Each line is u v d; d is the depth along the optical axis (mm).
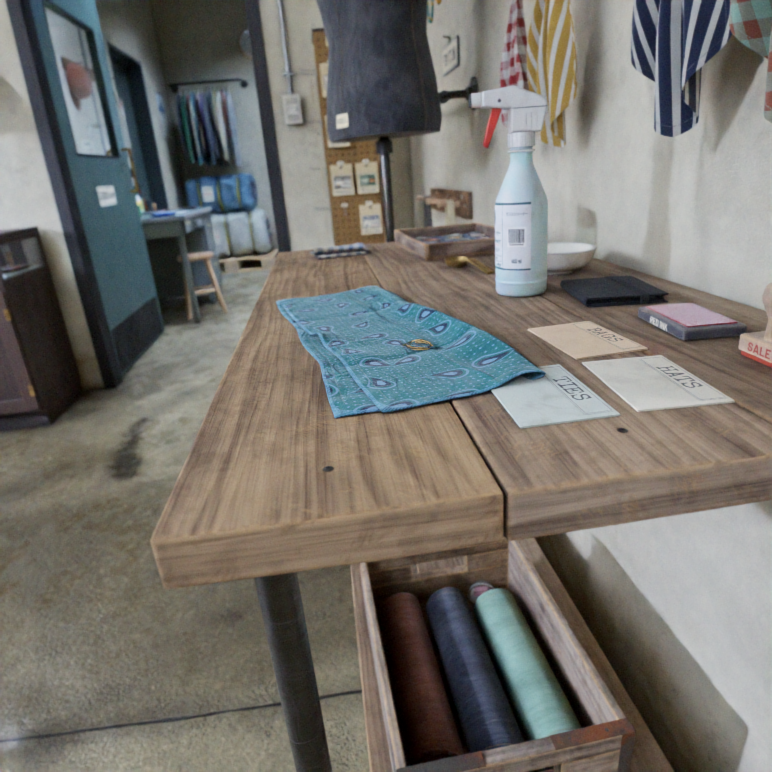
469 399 412
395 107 1272
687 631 798
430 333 569
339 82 1342
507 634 828
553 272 815
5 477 1990
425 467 325
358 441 362
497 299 699
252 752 960
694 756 808
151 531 1613
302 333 614
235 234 6040
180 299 4864
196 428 2273
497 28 1278
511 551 961
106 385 2804
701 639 765
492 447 341
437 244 1005
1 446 2246
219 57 5936
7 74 2287
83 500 1803
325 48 2062
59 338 2577
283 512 292
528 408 385
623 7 771
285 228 2650
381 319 640
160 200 5564
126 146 4290
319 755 402
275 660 366
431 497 295
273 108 2470
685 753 832
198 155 5723
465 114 1629
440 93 1543
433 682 762
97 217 2842
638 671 960
